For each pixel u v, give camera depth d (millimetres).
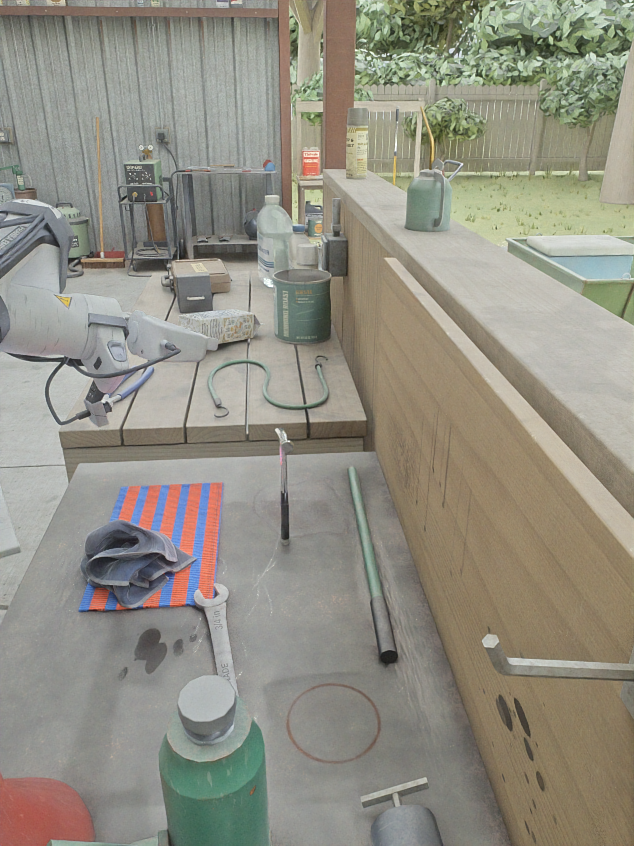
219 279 2162
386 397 1061
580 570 415
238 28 6094
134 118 6353
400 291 924
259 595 843
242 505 1032
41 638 775
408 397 898
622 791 374
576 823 434
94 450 1294
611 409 501
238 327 1694
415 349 846
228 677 711
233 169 6283
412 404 875
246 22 6088
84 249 6451
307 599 836
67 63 6114
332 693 703
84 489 1075
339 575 879
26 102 6223
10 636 778
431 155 1176
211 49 6162
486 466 587
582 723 420
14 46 6017
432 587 802
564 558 438
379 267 1320
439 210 1182
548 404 542
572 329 678
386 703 691
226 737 425
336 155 2329
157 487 1073
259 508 1024
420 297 828
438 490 757
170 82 6243
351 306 1755
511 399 543
